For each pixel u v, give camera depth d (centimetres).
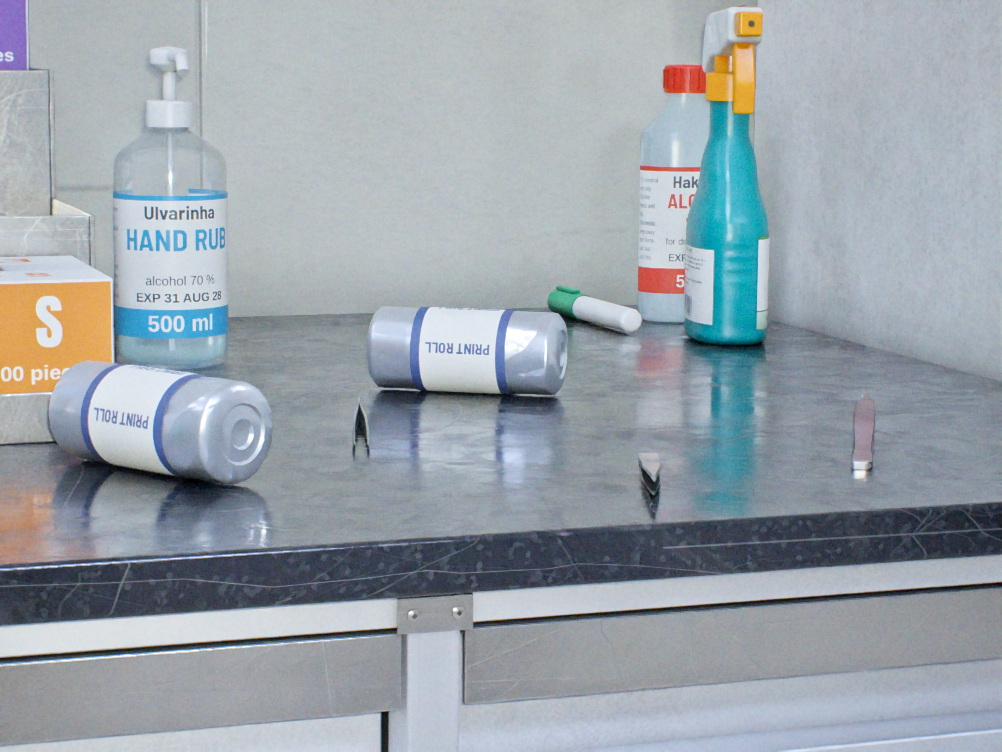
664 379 145.8
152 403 110.8
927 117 154.4
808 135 170.5
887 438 125.3
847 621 109.2
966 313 150.7
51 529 100.8
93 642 97.9
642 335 166.8
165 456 110.5
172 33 171.5
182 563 96.4
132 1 170.3
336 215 177.3
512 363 136.6
